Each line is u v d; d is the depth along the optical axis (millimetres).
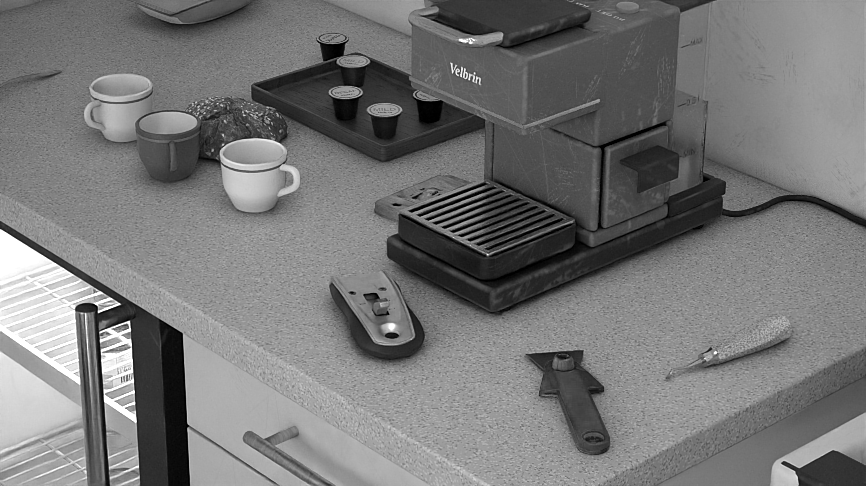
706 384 1766
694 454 1708
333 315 1868
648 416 1720
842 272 1950
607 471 1646
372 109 2199
